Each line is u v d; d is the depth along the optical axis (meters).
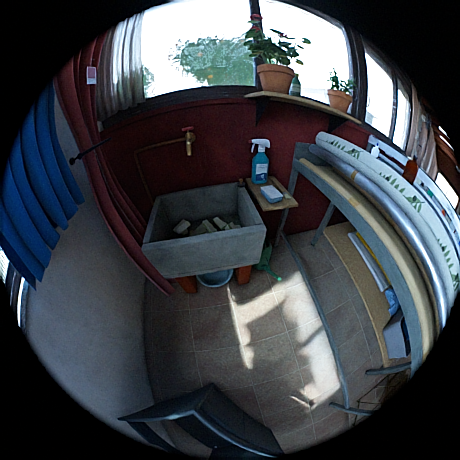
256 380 0.529
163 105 0.465
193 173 0.731
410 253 0.260
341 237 1.038
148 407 0.231
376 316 0.521
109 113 0.332
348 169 0.435
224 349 0.695
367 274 0.764
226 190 0.799
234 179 0.810
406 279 0.175
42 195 0.135
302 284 0.980
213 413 0.219
